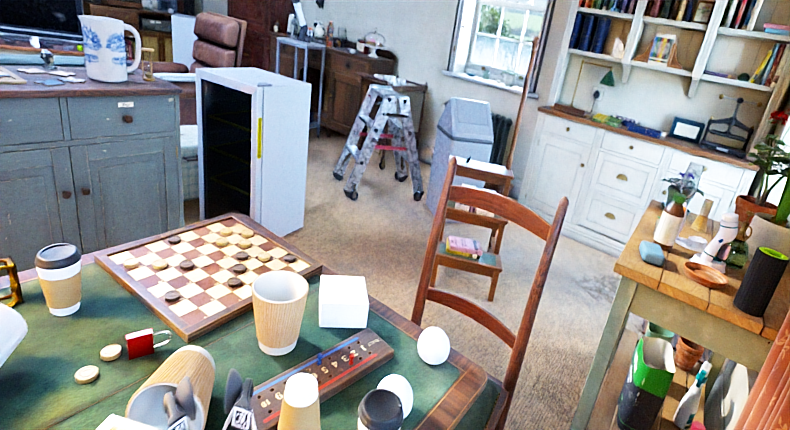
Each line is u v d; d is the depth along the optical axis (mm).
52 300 773
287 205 2736
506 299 2609
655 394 1442
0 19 4376
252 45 5615
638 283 1294
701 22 3047
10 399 632
